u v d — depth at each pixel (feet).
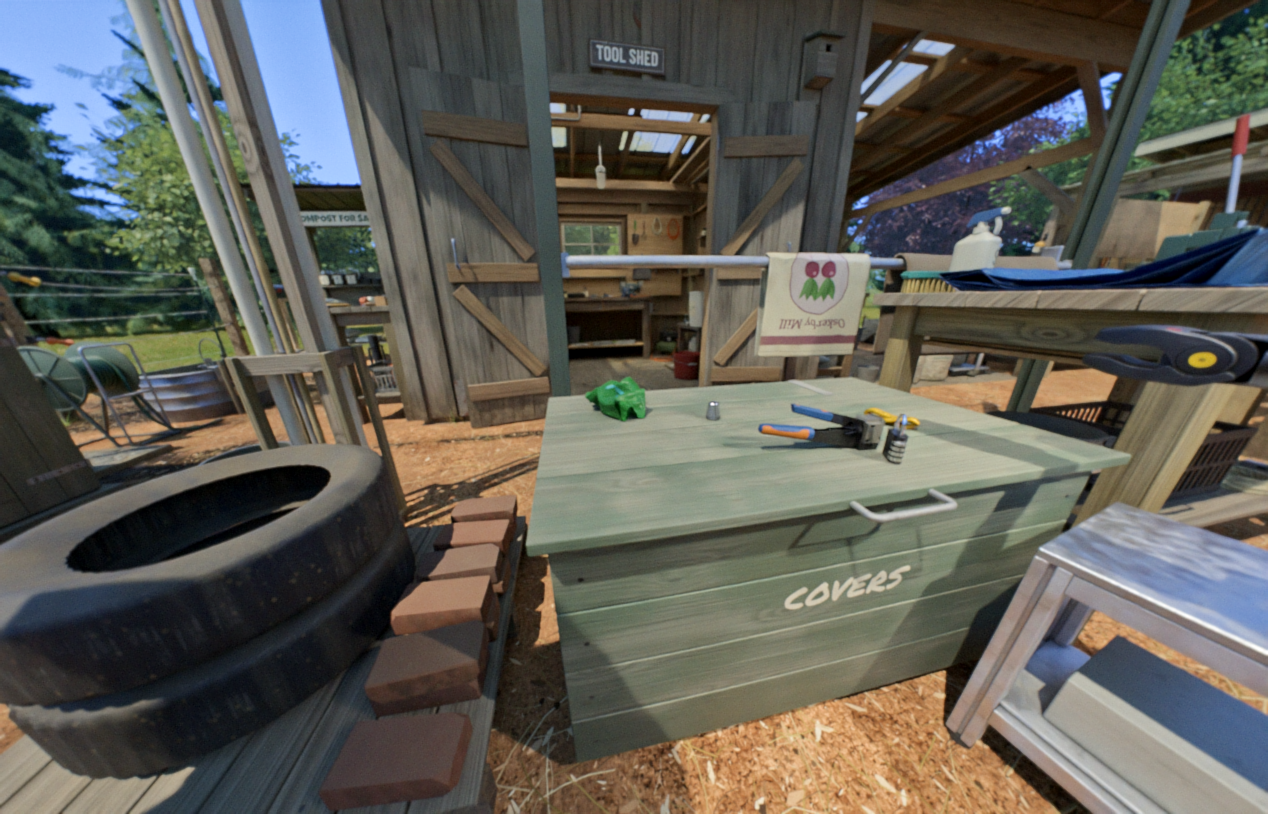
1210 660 1.181
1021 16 7.231
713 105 6.704
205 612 1.579
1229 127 13.900
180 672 1.652
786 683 2.020
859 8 6.600
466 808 1.601
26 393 4.327
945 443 1.986
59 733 1.469
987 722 1.920
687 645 1.724
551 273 3.589
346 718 1.950
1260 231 1.602
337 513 2.068
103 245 43.158
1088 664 1.711
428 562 2.692
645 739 1.948
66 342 8.517
